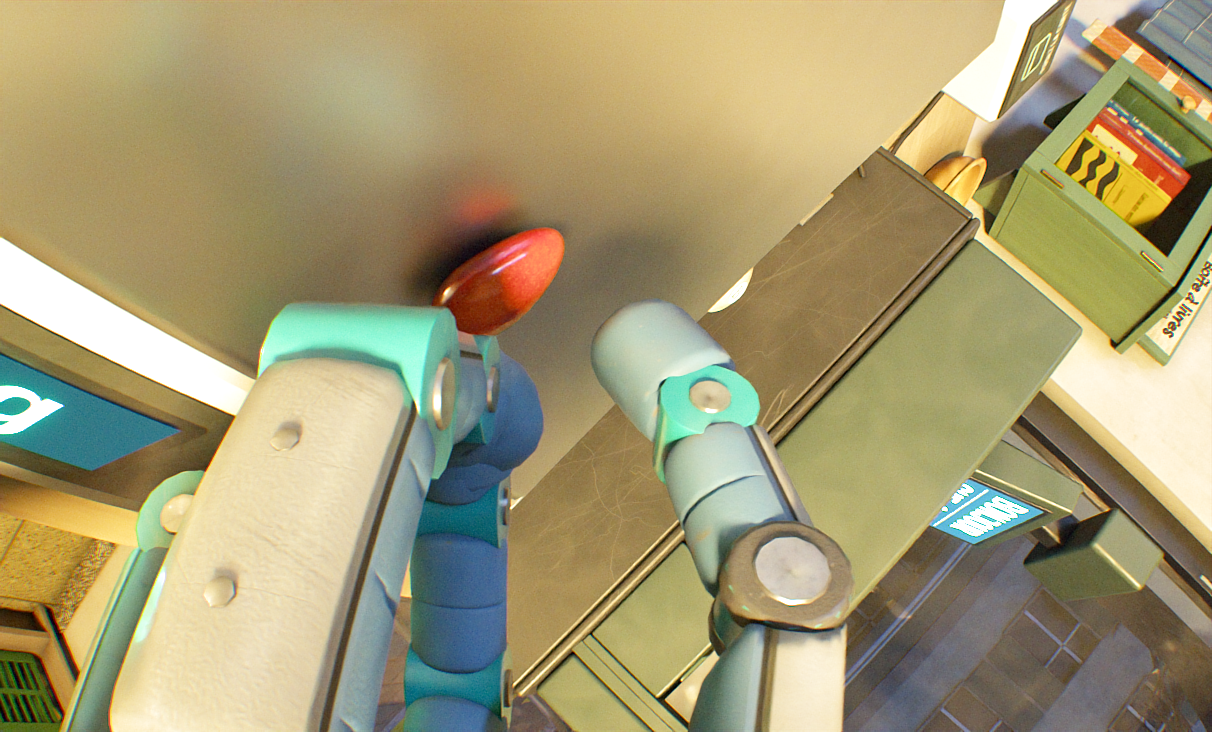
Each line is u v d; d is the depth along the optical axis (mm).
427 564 96
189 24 50
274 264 83
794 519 88
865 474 407
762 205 193
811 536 85
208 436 129
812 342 426
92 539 1148
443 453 61
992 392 416
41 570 1035
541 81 100
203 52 54
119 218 58
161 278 68
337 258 92
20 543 950
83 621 1104
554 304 149
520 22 88
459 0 77
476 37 84
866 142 217
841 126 194
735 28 125
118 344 88
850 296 433
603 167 128
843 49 162
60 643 1089
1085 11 1396
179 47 51
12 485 140
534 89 100
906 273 436
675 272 182
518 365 100
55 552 1056
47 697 949
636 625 390
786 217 212
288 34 62
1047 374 418
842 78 173
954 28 202
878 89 194
